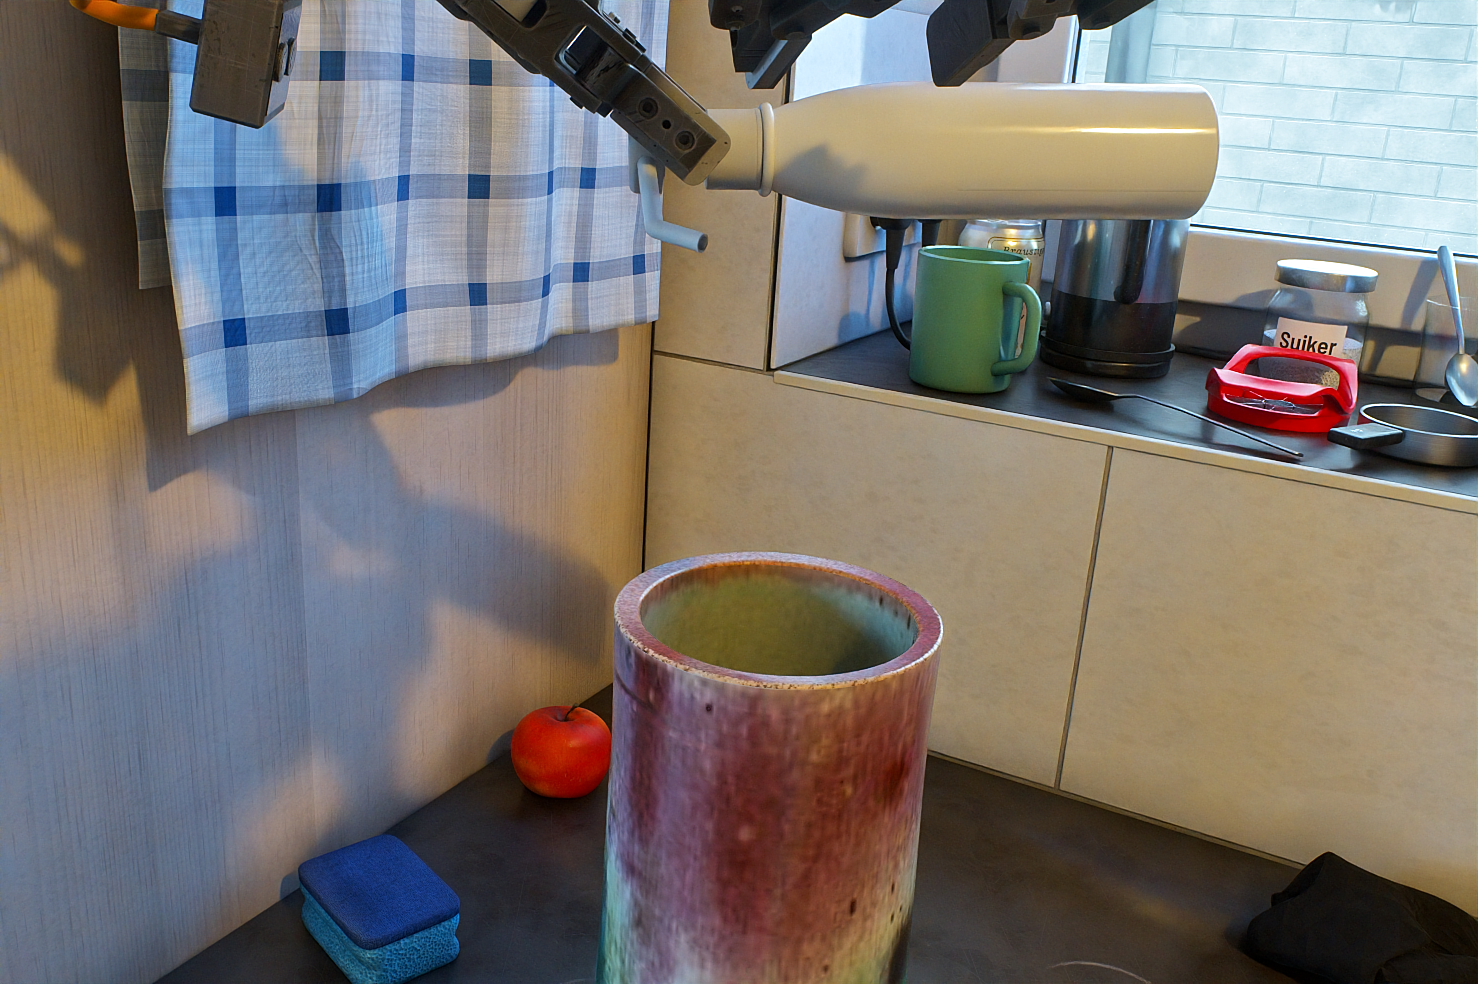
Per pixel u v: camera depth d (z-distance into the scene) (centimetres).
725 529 102.9
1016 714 94.8
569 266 82.8
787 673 53.4
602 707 102.6
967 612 94.6
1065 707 92.8
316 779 78.5
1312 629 83.3
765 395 98.1
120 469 62.0
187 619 67.4
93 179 57.7
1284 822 87.3
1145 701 89.8
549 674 98.8
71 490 59.9
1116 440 86.1
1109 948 77.9
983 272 90.6
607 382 97.6
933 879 83.5
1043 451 88.8
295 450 71.6
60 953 64.6
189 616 67.5
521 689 95.9
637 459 103.7
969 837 88.4
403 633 82.8
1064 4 32.7
